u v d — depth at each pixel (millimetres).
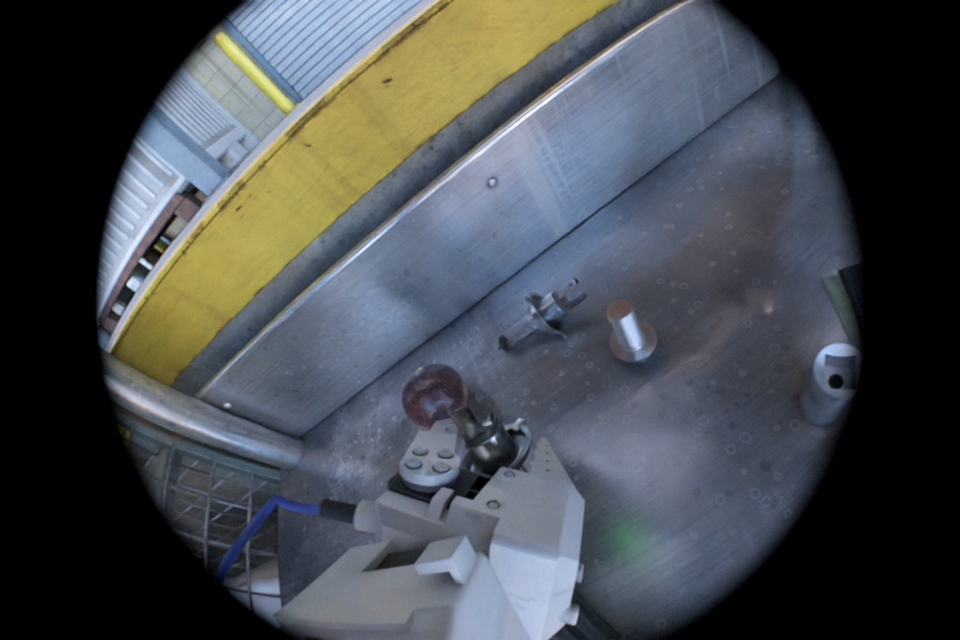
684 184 297
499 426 172
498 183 283
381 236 277
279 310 365
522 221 314
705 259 247
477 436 167
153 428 291
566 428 234
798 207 223
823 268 192
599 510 194
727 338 208
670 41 251
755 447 167
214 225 283
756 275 218
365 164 301
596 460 212
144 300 295
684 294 241
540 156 281
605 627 150
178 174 1700
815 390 135
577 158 293
